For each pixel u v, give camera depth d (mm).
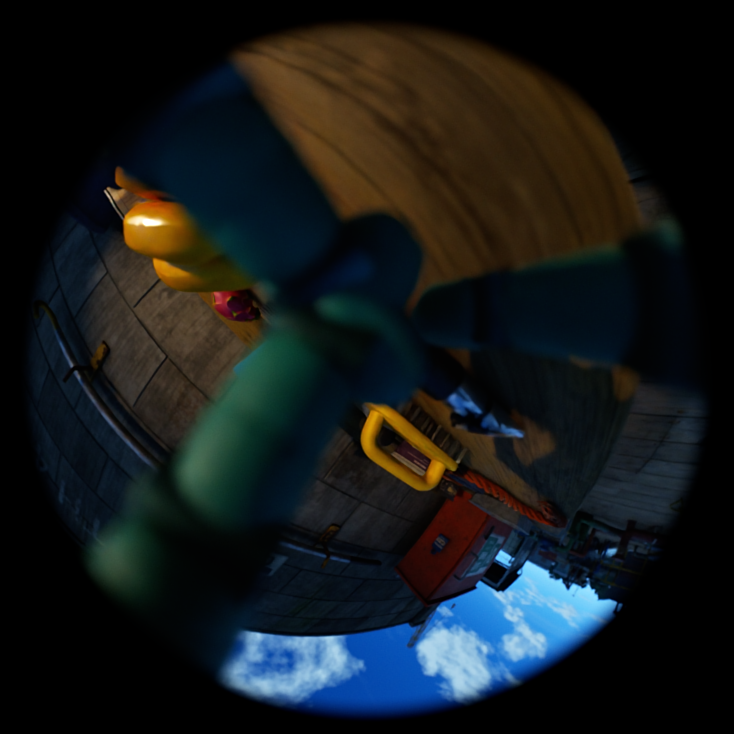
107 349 260
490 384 99
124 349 301
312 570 563
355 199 61
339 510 633
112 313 267
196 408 426
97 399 214
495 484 266
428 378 92
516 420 104
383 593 742
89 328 215
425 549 666
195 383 430
